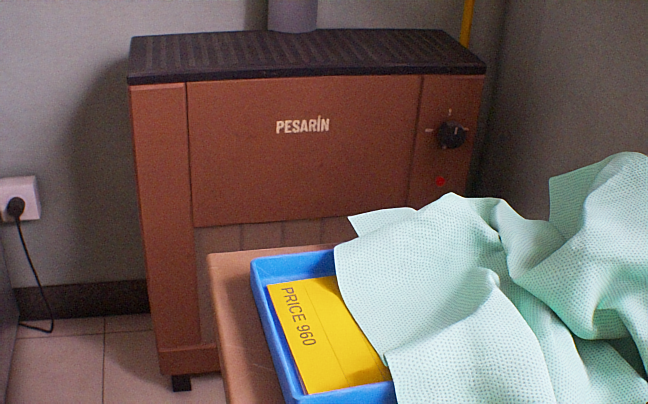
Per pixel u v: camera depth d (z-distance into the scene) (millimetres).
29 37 1111
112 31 1147
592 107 1044
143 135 977
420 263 429
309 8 1107
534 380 324
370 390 332
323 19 1230
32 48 1124
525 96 1262
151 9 1143
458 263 440
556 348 348
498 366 333
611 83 984
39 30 1109
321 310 404
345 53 1035
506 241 428
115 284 1441
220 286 430
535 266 415
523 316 388
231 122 1000
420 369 334
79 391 1275
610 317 374
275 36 1099
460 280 425
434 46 1101
